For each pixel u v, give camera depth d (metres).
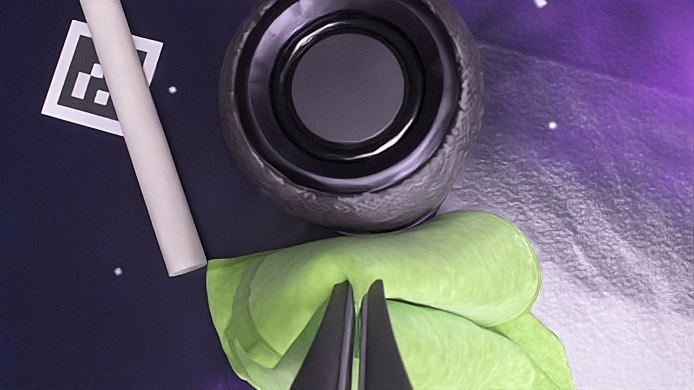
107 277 0.332
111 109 0.342
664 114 0.313
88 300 0.331
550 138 0.317
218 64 0.339
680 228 0.306
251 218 0.328
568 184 0.314
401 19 0.169
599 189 0.312
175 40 0.343
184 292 0.327
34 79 0.349
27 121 0.346
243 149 0.168
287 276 0.153
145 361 0.325
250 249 0.326
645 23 0.319
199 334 0.323
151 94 0.341
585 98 0.318
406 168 0.161
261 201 0.328
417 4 0.166
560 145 0.316
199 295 0.326
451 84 0.163
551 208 0.313
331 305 0.132
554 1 0.325
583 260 0.309
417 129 0.165
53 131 0.344
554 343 0.296
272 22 0.169
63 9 0.352
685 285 0.303
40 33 0.351
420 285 0.162
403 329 0.168
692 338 0.300
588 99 0.317
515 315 0.282
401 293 0.154
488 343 0.249
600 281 0.307
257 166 0.167
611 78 0.318
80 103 0.344
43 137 0.344
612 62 0.318
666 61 0.316
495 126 0.321
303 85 0.172
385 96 0.170
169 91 0.340
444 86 0.163
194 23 0.343
